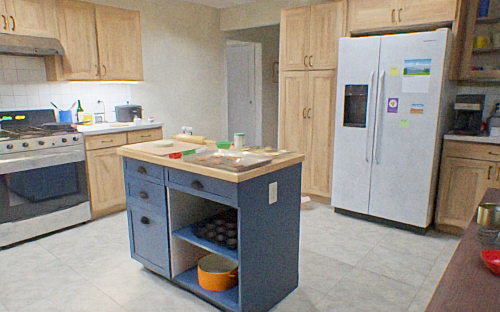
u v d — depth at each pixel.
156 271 2.307
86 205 3.309
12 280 2.404
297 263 2.271
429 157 2.893
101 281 2.388
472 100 2.788
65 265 2.600
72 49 3.316
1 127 3.154
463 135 2.857
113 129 3.410
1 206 2.760
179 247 2.231
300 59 3.706
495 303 0.936
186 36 4.744
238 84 6.544
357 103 3.330
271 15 4.581
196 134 5.127
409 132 2.963
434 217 3.376
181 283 2.175
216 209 2.455
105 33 3.545
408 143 2.983
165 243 2.180
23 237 2.920
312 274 2.471
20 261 2.662
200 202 2.324
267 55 6.175
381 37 2.983
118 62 3.693
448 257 2.696
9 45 2.815
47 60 3.381
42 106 3.469
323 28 3.480
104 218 3.516
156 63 4.436
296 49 3.717
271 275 2.042
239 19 4.933
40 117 3.399
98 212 3.521
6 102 3.230
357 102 3.328
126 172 2.344
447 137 2.910
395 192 3.124
